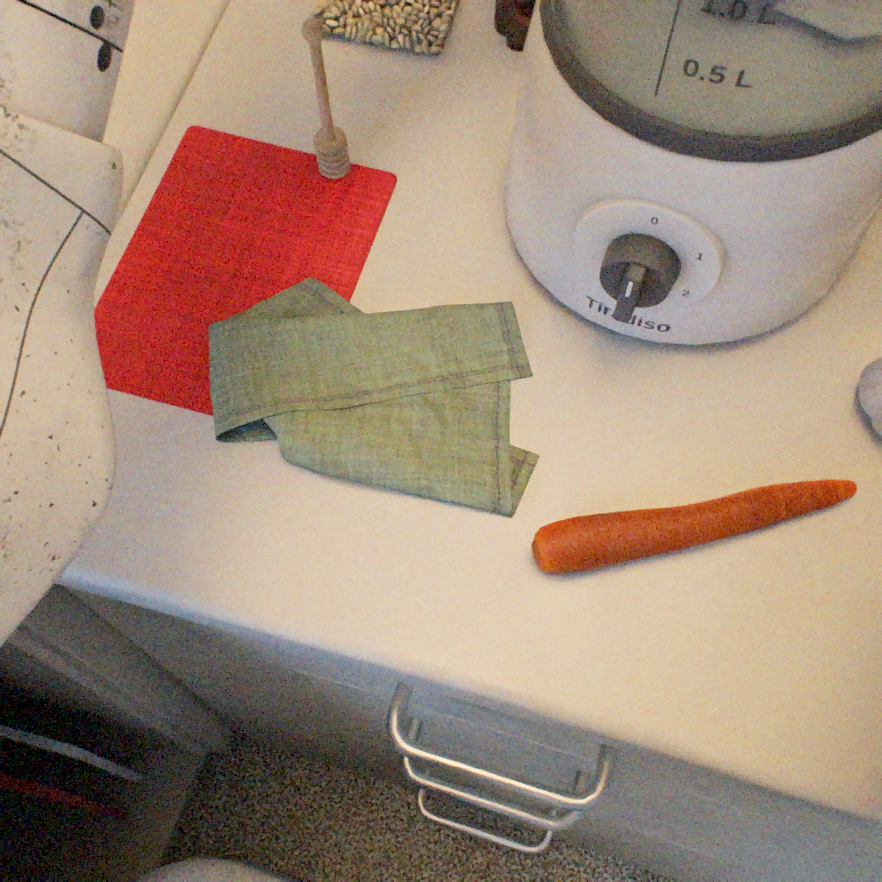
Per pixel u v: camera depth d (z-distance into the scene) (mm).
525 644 508
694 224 476
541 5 479
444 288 601
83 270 305
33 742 1017
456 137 650
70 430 301
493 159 641
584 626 512
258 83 671
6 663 860
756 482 544
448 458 543
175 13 697
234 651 724
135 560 532
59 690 957
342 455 537
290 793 1339
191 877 951
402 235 618
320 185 633
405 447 541
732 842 809
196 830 1324
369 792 1337
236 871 956
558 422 561
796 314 567
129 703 968
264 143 648
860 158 461
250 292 600
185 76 677
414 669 506
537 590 520
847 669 501
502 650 507
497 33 686
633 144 458
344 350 575
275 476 550
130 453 558
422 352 577
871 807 476
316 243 614
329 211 625
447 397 562
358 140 650
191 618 542
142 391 573
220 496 546
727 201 465
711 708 494
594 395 568
